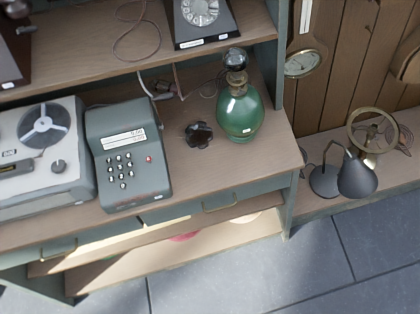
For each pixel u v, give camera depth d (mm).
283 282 1773
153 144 1132
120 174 1072
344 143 1921
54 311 1716
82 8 1032
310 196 1786
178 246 1758
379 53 1561
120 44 970
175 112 1272
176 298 1742
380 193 1873
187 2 930
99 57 950
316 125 1886
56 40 977
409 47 1521
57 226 1087
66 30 994
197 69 1359
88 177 1058
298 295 1746
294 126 1832
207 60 1362
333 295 1746
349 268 1803
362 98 1807
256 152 1199
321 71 1545
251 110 1083
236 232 1788
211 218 1501
